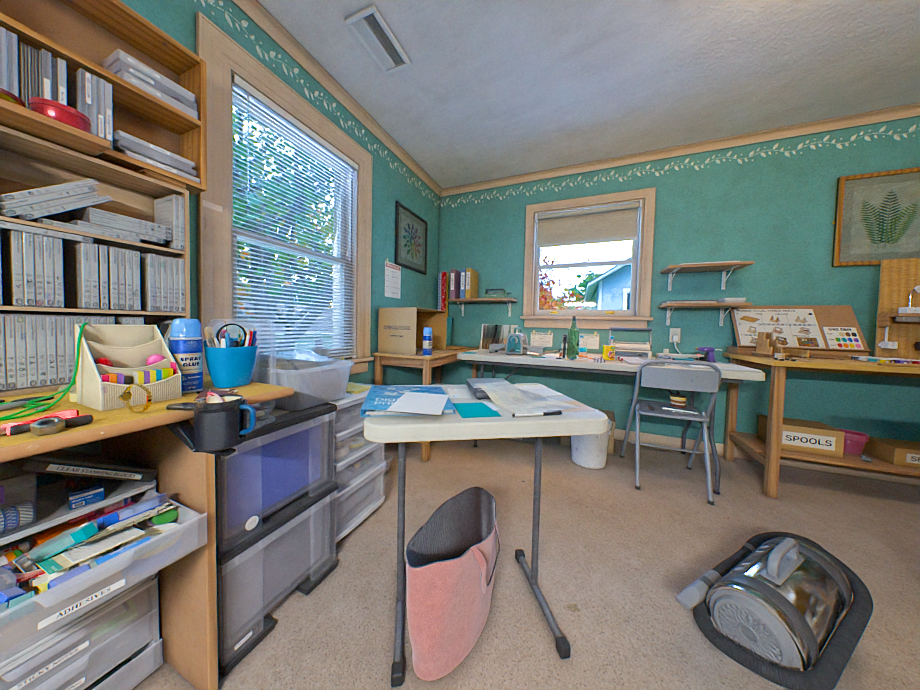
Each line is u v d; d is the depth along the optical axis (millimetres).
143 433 809
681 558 1204
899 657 843
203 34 1138
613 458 2129
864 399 1916
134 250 968
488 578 897
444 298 2934
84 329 660
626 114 1922
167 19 1051
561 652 825
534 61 1554
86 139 736
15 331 707
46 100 683
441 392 963
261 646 842
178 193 1005
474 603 839
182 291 1009
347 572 1102
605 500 1604
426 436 690
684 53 1486
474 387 979
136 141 891
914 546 1292
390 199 2319
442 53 1520
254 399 755
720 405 2218
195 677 736
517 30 1392
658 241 2349
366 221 2049
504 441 2403
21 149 755
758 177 2097
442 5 1290
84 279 804
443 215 3102
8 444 437
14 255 705
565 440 2338
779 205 2056
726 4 1256
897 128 1826
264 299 1429
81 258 800
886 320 1705
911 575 1135
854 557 1224
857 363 1510
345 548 1220
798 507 1572
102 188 920
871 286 1890
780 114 1883
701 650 856
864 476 1916
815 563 872
